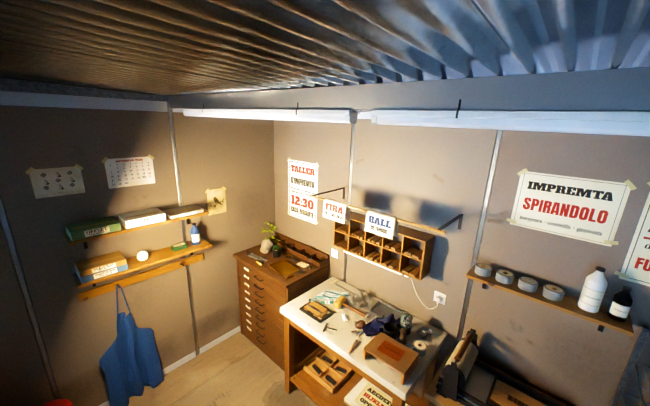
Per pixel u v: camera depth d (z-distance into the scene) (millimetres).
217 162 2580
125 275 2208
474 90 807
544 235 1587
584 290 1426
